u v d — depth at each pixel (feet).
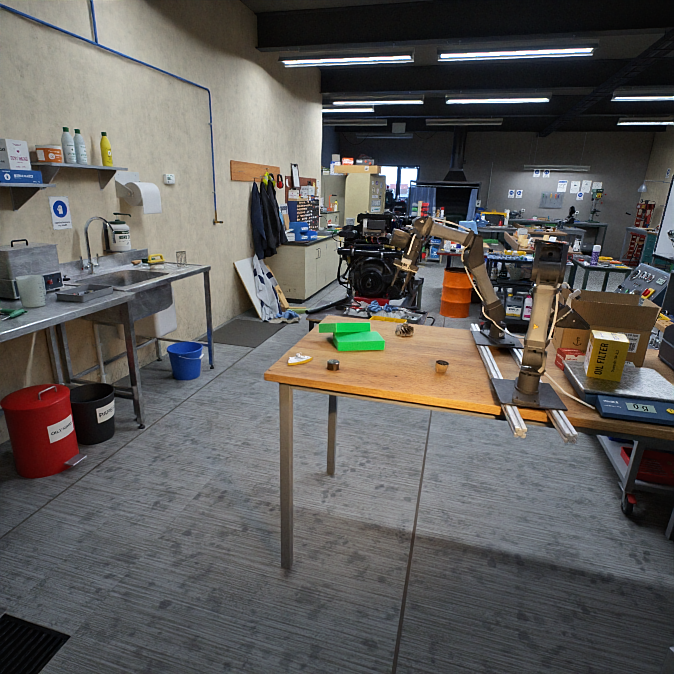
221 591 5.718
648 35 17.487
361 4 15.446
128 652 4.939
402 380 5.020
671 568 6.303
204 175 14.524
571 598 5.781
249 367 12.809
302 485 7.805
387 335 6.562
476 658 4.996
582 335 5.751
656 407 4.294
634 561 6.403
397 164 41.869
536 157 38.690
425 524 6.984
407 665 4.899
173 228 13.255
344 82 24.126
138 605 5.492
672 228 20.012
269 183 18.286
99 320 9.500
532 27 14.607
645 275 10.359
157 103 11.982
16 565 6.003
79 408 8.439
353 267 14.441
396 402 4.929
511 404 4.283
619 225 38.532
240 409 10.387
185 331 14.461
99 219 9.662
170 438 9.112
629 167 37.115
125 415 9.952
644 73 20.620
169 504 7.237
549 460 8.781
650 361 5.858
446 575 6.067
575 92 27.445
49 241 9.273
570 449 9.187
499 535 6.809
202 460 8.420
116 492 7.477
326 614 5.455
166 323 11.836
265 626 5.282
